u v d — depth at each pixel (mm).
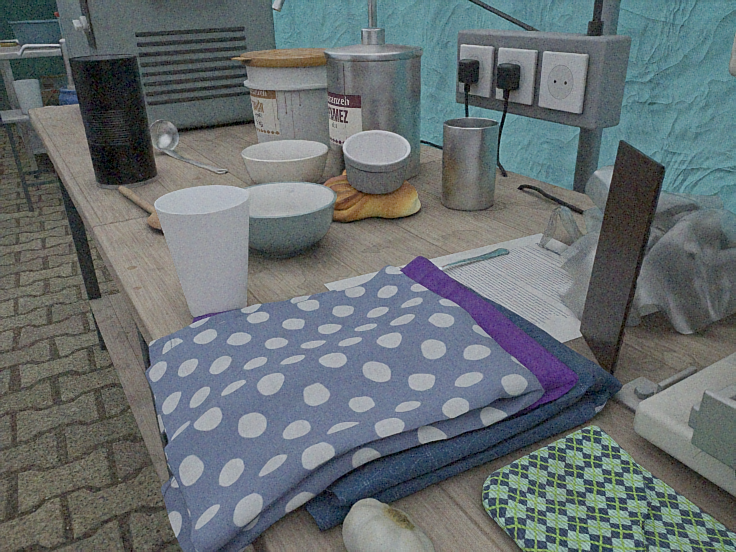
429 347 443
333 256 707
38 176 4083
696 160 1021
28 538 1334
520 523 330
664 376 474
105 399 1791
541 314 567
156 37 1270
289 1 2212
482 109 1454
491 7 1239
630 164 442
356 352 436
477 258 679
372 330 477
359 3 1819
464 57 1080
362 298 547
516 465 375
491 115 1438
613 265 467
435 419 370
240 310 542
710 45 964
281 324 512
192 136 1338
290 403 402
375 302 538
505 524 334
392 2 1647
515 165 1413
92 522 1370
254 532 338
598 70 860
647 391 442
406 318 476
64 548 1307
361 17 1829
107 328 1784
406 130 946
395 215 803
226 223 526
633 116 1109
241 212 537
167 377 483
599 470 374
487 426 396
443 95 1572
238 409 401
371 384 416
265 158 980
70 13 1420
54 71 5814
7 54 3731
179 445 394
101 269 2662
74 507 1412
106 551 1297
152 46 1272
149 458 1556
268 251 689
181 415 437
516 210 837
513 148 1409
